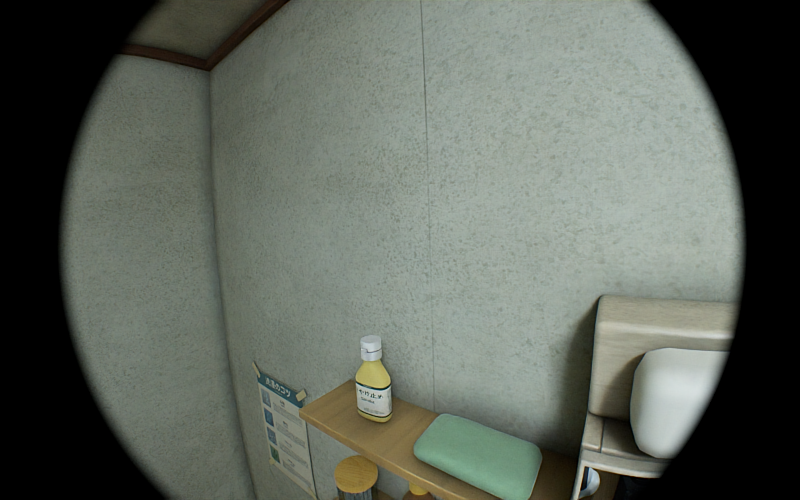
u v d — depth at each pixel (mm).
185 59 748
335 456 611
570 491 277
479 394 398
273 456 788
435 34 388
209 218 852
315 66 536
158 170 735
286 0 568
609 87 279
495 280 372
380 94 452
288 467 742
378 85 453
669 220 260
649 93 257
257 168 683
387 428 409
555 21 300
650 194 268
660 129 256
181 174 784
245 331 799
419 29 401
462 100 376
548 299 336
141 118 689
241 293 790
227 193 790
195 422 806
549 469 313
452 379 422
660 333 197
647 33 248
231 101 744
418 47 405
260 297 727
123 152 661
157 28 598
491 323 380
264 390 764
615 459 183
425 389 452
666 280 265
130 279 686
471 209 382
